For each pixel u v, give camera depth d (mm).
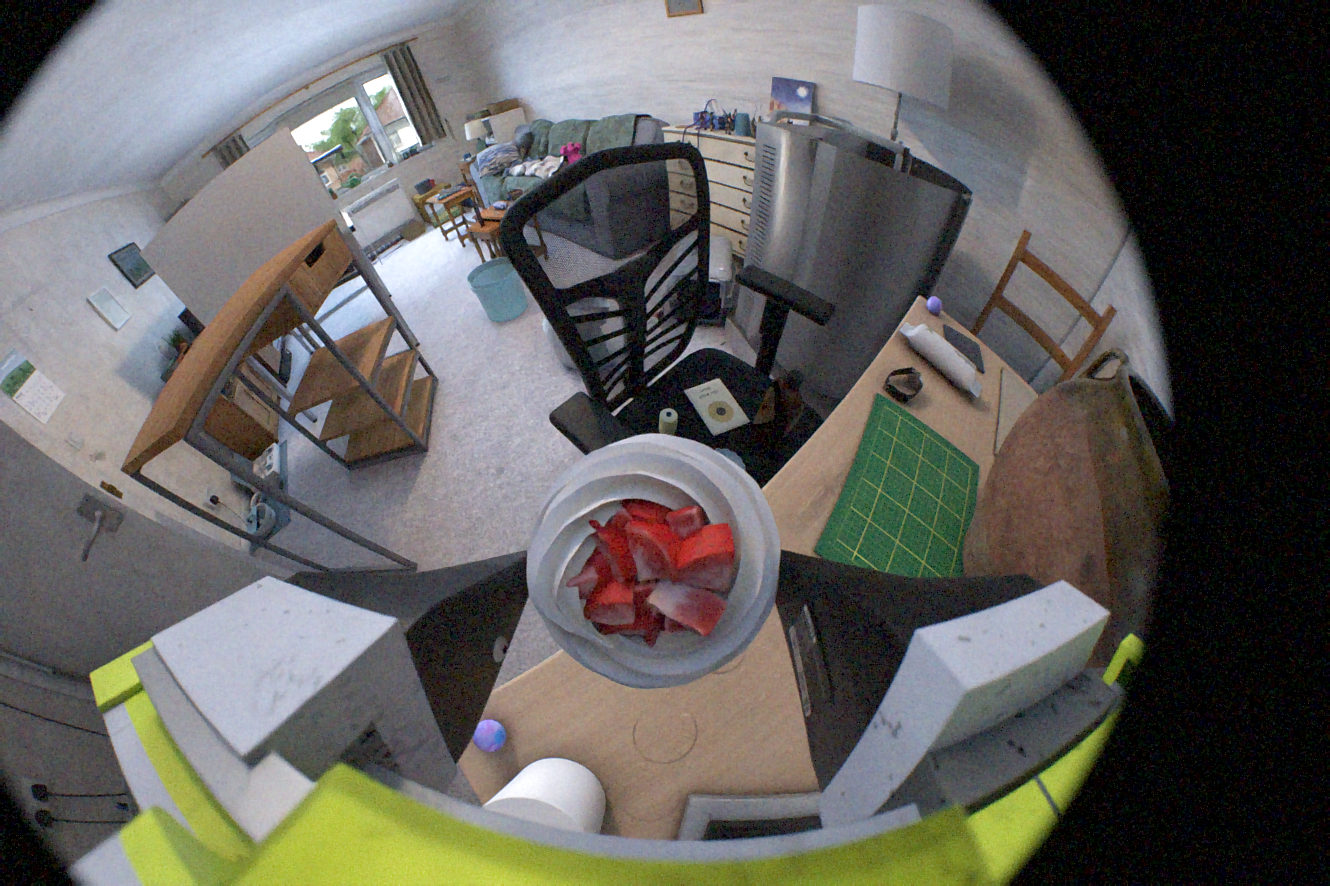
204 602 642
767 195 773
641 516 71
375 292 1294
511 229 435
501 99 2665
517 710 312
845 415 378
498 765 281
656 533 67
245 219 1008
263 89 1482
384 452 1560
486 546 1233
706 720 260
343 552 1379
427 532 1326
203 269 1016
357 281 3167
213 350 591
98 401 811
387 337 1347
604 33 1290
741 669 277
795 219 739
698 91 1258
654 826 211
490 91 2668
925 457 303
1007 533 132
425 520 1358
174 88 587
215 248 997
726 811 192
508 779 270
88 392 753
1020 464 125
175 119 883
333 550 1399
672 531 68
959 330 368
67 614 294
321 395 1229
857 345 782
